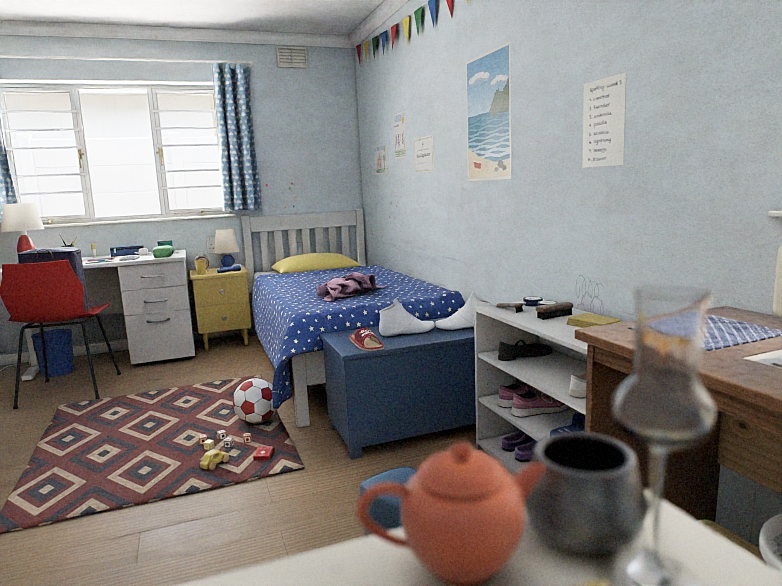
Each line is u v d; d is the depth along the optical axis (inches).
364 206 180.82
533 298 87.49
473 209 112.46
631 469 13.98
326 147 175.28
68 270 117.74
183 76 157.41
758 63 54.19
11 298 116.58
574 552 14.15
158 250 144.25
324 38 167.80
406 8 132.75
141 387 130.01
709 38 58.92
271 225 171.16
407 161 142.48
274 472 87.01
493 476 12.98
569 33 79.76
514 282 100.96
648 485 56.62
